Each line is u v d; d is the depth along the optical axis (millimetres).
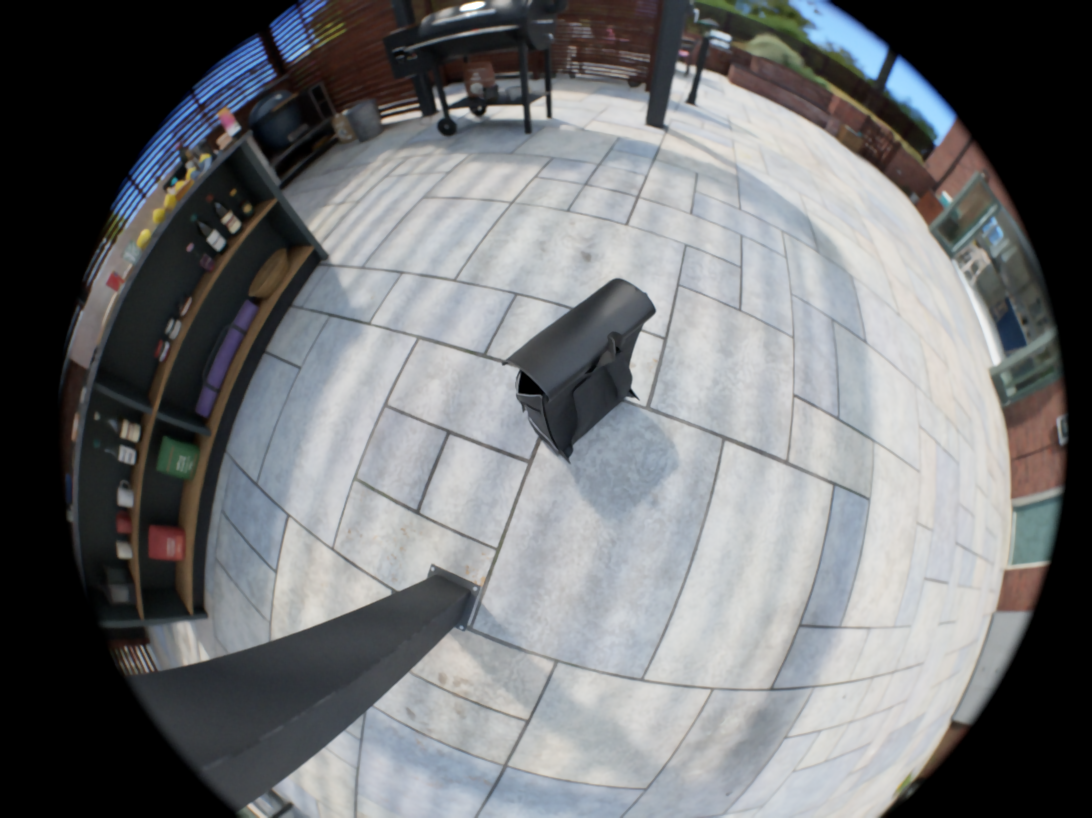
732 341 1039
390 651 365
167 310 470
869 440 938
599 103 1709
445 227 1203
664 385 992
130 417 364
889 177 2294
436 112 1749
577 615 815
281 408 985
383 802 503
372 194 1346
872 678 632
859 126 1814
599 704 731
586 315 552
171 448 598
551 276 1106
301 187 1547
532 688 749
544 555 863
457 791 586
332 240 1243
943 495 844
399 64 843
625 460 932
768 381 999
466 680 751
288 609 773
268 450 938
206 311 711
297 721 134
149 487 497
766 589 815
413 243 1182
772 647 754
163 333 486
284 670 187
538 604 825
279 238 969
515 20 584
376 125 1591
